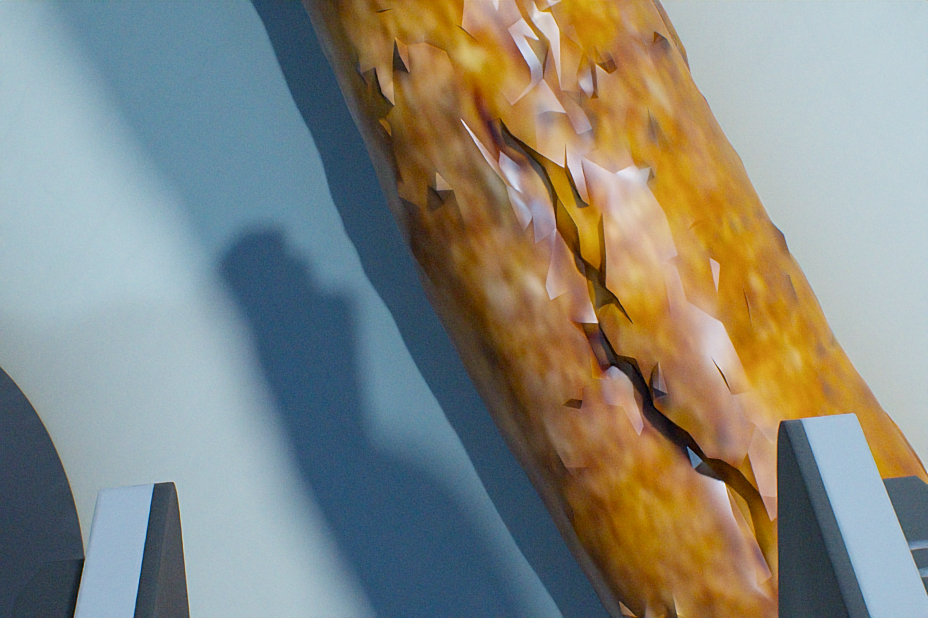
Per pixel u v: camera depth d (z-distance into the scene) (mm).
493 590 421
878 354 389
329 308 427
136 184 439
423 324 420
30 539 434
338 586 433
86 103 441
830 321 391
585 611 415
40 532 438
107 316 445
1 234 452
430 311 419
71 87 442
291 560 436
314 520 433
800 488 196
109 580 189
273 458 435
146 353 443
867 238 387
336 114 421
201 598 445
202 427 440
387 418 425
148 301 441
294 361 431
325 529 433
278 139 426
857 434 200
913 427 388
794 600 203
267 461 435
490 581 421
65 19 440
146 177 438
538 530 416
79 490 452
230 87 429
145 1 433
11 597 425
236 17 426
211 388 438
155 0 432
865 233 387
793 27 387
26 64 445
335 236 424
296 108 424
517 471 416
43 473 444
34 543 435
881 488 192
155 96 435
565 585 416
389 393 424
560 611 417
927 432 387
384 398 425
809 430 202
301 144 425
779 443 207
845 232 388
